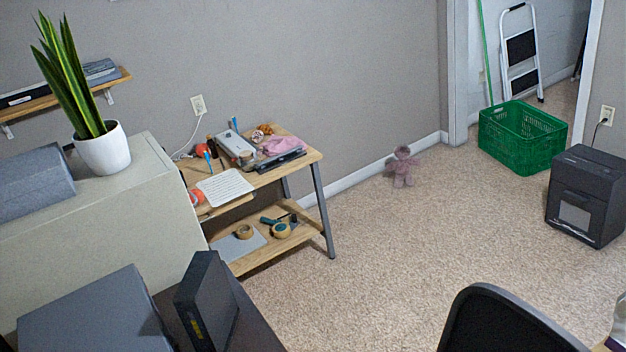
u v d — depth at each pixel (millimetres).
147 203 1447
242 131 2897
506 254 2707
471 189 3270
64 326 1259
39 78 2226
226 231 3001
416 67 3439
